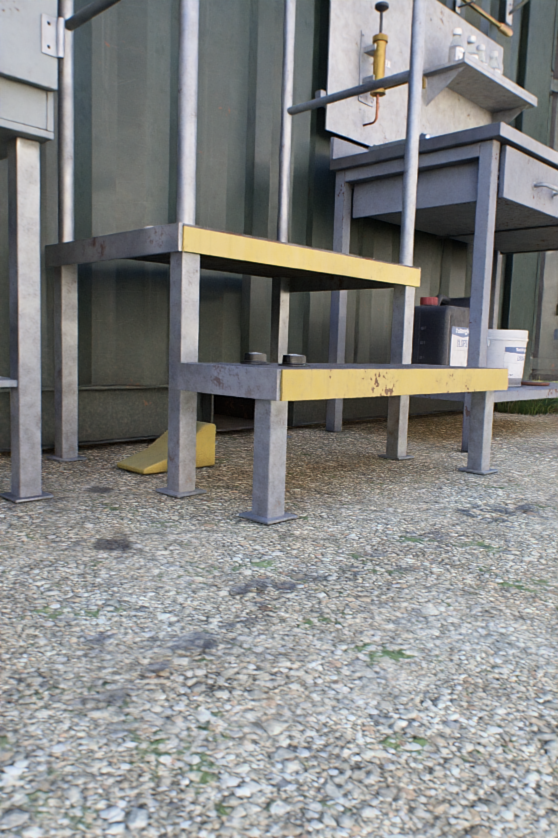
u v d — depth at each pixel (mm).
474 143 1868
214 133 1956
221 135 1963
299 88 2156
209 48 1925
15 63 1059
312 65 2189
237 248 1296
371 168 2117
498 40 3055
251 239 1319
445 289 2953
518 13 3094
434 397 2048
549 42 3335
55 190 1616
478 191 1866
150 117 1781
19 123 1093
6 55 1048
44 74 1093
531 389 2205
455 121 2747
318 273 1911
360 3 2268
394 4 2396
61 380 1566
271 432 1084
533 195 1992
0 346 1596
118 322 1811
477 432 1602
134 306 1818
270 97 2119
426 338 2150
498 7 3035
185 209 1221
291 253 1401
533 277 3466
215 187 1976
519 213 2098
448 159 1926
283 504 1121
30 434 1188
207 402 2040
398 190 2093
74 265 1556
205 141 1951
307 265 1439
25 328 1162
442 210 2091
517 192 1921
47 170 1597
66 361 1566
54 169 1609
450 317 2124
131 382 1839
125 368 1830
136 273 1810
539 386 2426
